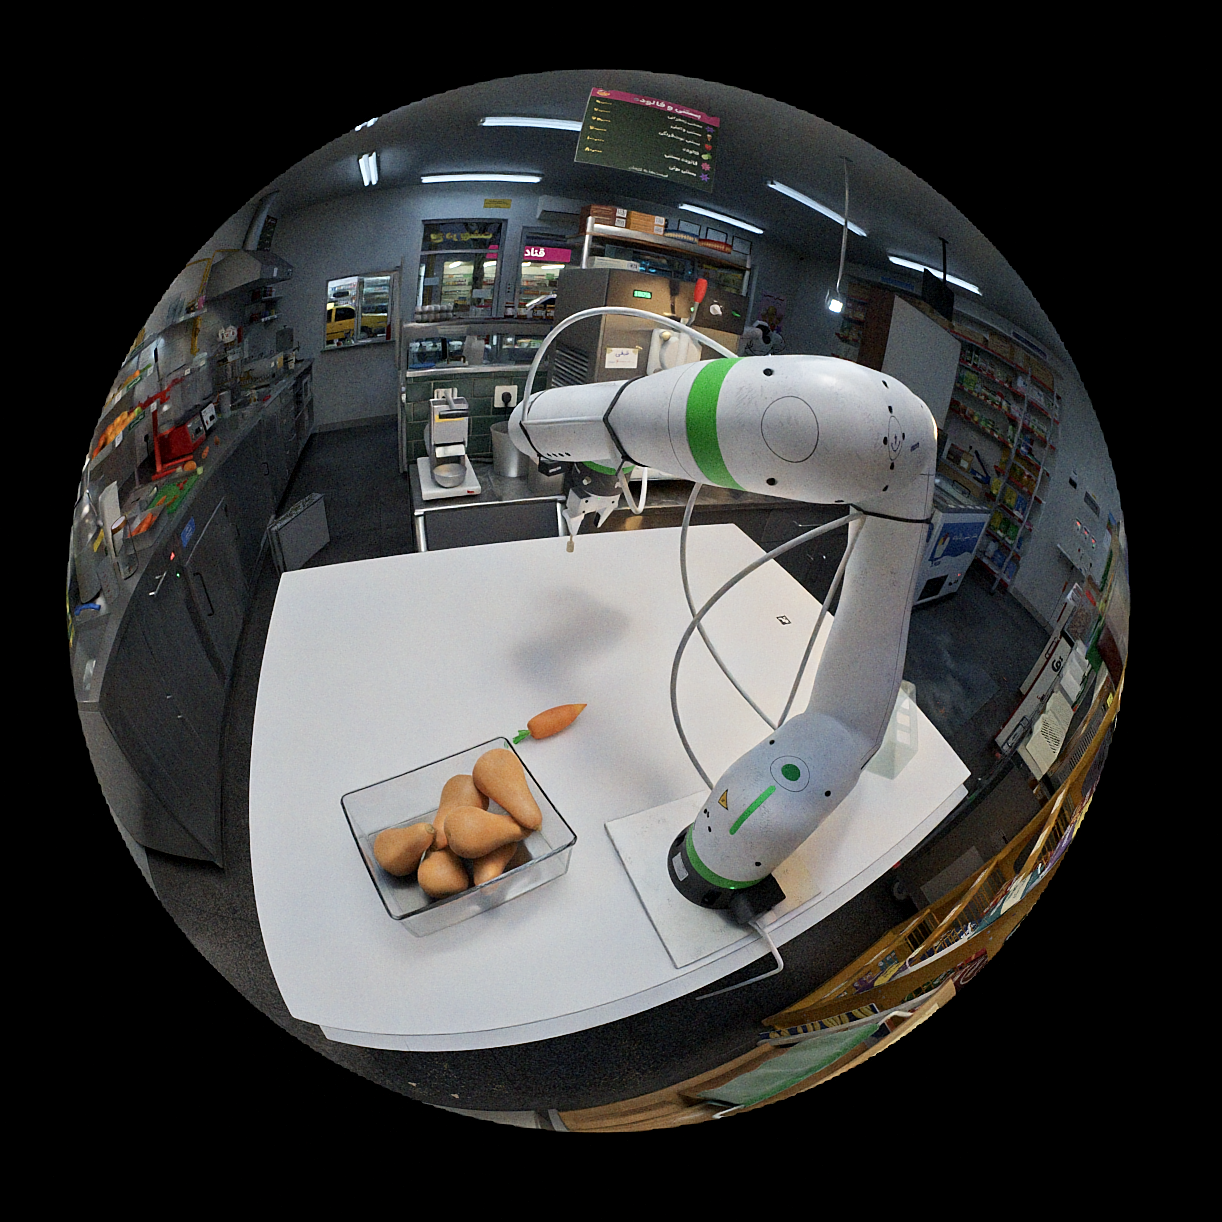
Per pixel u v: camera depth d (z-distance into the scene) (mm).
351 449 4008
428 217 3406
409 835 507
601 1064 798
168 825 778
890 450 287
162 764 812
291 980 339
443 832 538
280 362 2955
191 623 1258
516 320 3098
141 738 720
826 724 526
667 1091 641
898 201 1473
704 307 1250
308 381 3868
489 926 512
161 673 957
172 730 948
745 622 1116
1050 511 2834
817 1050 402
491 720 804
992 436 3370
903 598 464
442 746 743
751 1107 322
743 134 1434
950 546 2578
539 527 1557
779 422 308
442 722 783
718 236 4578
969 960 451
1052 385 2152
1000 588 3456
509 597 1084
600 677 921
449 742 752
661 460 439
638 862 611
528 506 1534
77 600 658
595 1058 818
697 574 1258
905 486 383
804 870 602
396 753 714
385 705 789
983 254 1278
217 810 1173
